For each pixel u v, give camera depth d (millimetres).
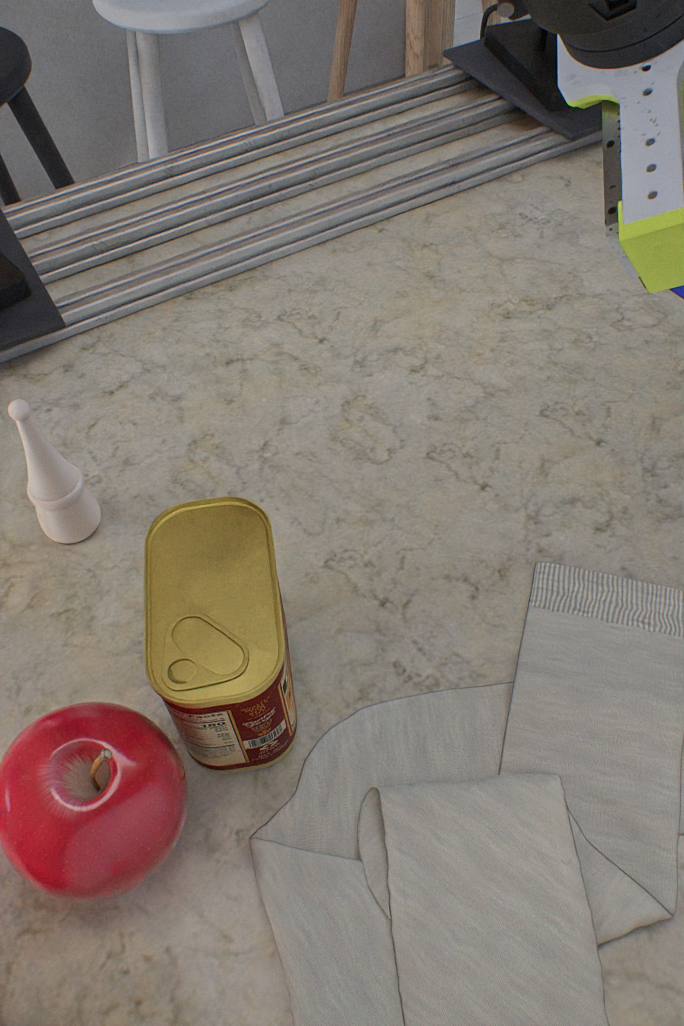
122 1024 337
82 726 341
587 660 423
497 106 733
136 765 336
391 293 611
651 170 259
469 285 613
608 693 404
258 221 674
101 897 332
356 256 640
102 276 638
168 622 357
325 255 642
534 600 447
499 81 745
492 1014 329
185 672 342
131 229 639
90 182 682
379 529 482
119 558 477
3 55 1230
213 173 718
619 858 363
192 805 390
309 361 571
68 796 328
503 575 460
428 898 353
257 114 1706
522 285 611
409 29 1524
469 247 641
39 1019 339
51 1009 341
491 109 732
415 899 353
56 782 329
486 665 428
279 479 508
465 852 361
